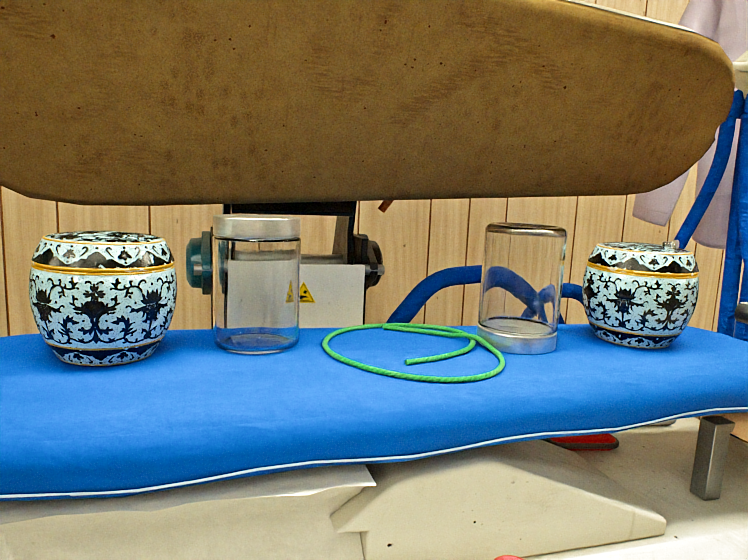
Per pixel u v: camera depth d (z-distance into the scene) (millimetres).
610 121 952
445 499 656
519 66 854
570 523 712
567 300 1547
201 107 790
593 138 965
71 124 765
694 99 960
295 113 825
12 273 1170
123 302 621
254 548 631
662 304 790
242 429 553
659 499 854
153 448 522
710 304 1683
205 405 566
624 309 808
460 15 785
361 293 1012
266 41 754
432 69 829
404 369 693
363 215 1352
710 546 623
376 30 775
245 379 634
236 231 690
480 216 1434
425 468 659
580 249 1529
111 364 650
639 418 720
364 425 591
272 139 841
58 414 527
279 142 846
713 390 754
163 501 549
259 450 555
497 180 971
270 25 742
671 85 932
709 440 844
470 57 829
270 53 765
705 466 851
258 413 568
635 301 798
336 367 687
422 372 686
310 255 1072
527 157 958
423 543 658
